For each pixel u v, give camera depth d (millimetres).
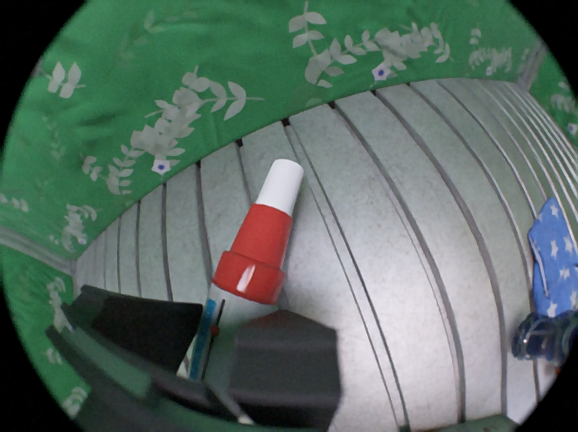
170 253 195
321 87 199
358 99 212
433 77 202
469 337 103
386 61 178
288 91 194
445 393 87
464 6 65
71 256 251
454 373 94
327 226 169
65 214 170
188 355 150
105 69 78
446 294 125
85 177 158
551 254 74
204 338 110
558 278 58
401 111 193
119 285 206
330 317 141
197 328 122
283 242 139
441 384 94
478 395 67
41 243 152
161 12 64
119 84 104
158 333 79
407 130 197
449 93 198
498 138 152
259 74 167
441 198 151
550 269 70
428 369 105
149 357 65
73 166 132
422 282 133
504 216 126
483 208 136
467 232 135
